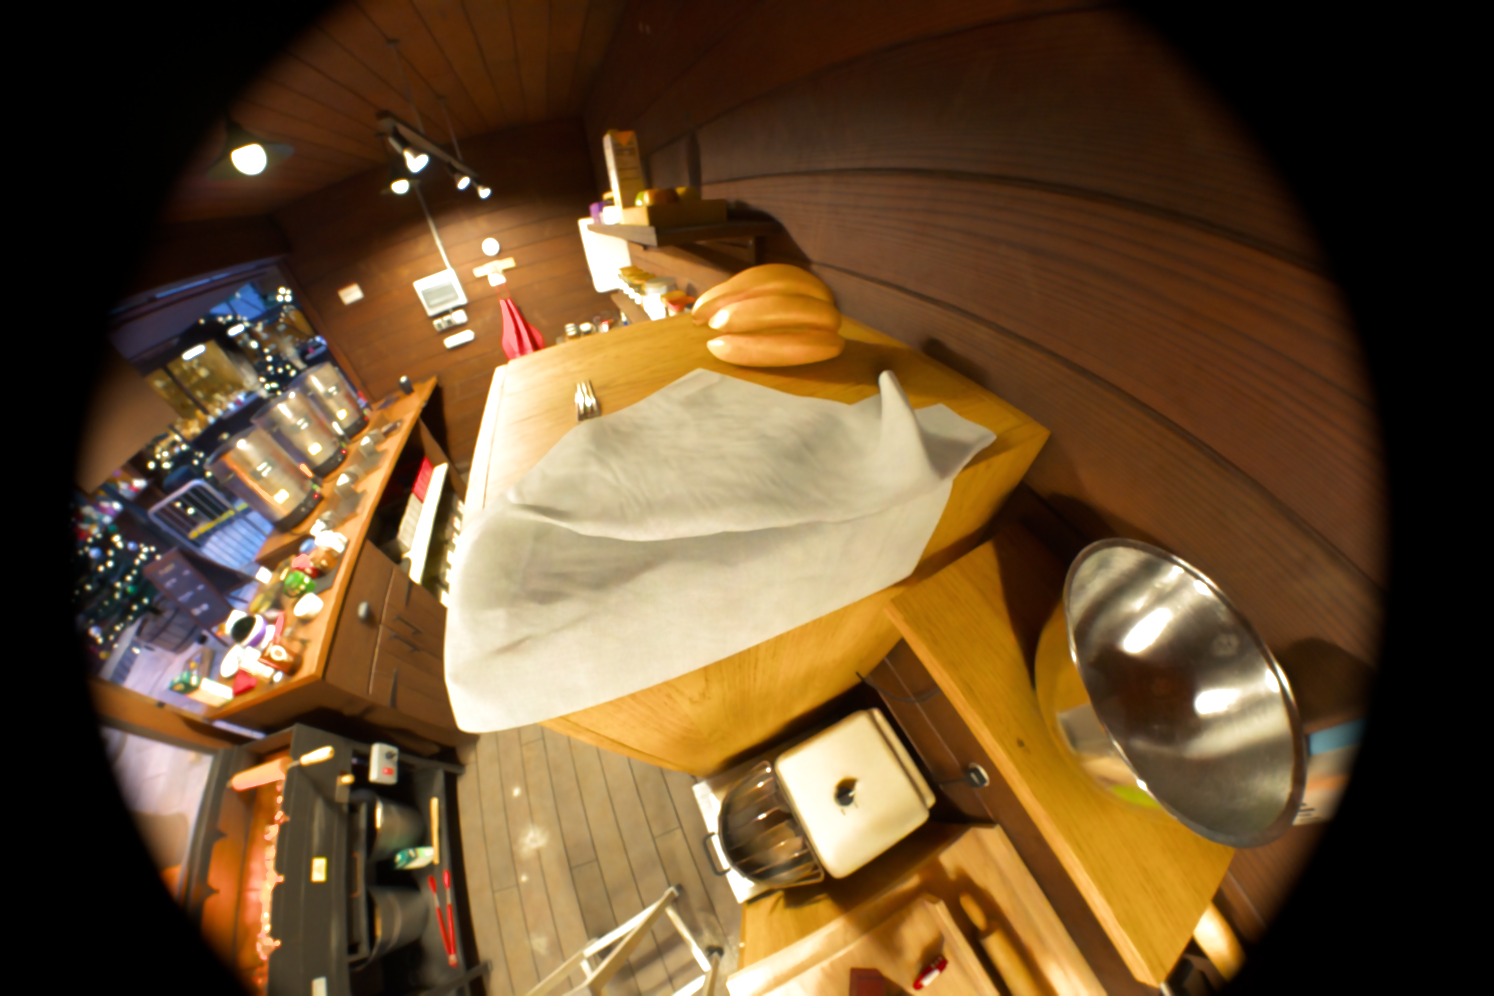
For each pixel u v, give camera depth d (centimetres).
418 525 173.7
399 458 193.3
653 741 41.2
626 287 133.3
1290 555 12.1
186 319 92.9
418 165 54.6
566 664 17.6
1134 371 19.5
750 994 40.9
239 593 207.6
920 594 30.1
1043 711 18.8
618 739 34.7
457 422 257.0
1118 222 15.8
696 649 20.8
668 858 116.3
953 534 34.1
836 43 25.8
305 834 55.4
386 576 123.6
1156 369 17.9
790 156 42.5
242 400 298.4
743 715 51.5
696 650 20.9
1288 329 9.4
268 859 51.9
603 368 39.4
